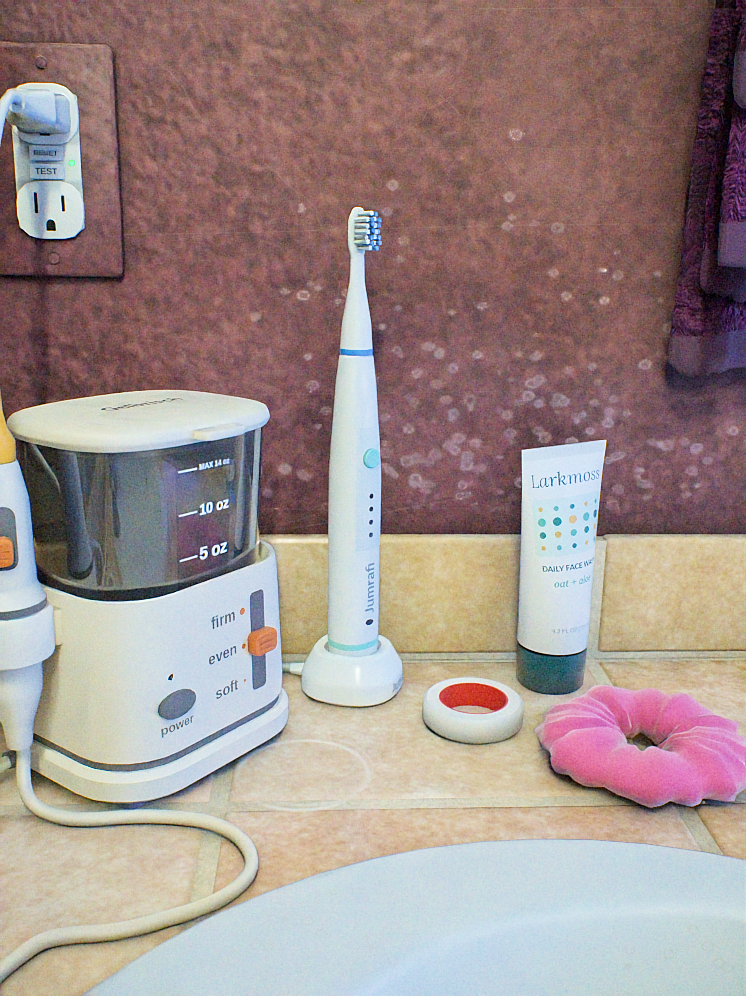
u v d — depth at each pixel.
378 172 0.519
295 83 0.505
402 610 0.570
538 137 0.519
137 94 0.502
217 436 0.404
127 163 0.511
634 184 0.528
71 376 0.537
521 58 0.508
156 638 0.408
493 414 0.556
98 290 0.526
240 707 0.455
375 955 0.316
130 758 0.415
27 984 0.323
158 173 0.513
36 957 0.336
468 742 0.481
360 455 0.496
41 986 0.323
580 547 0.523
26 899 0.364
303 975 0.307
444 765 0.462
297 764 0.461
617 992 0.345
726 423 0.565
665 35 0.509
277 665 0.476
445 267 0.533
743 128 0.449
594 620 0.579
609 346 0.550
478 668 0.567
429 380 0.549
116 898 0.366
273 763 0.461
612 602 0.576
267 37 0.499
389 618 0.570
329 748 0.476
